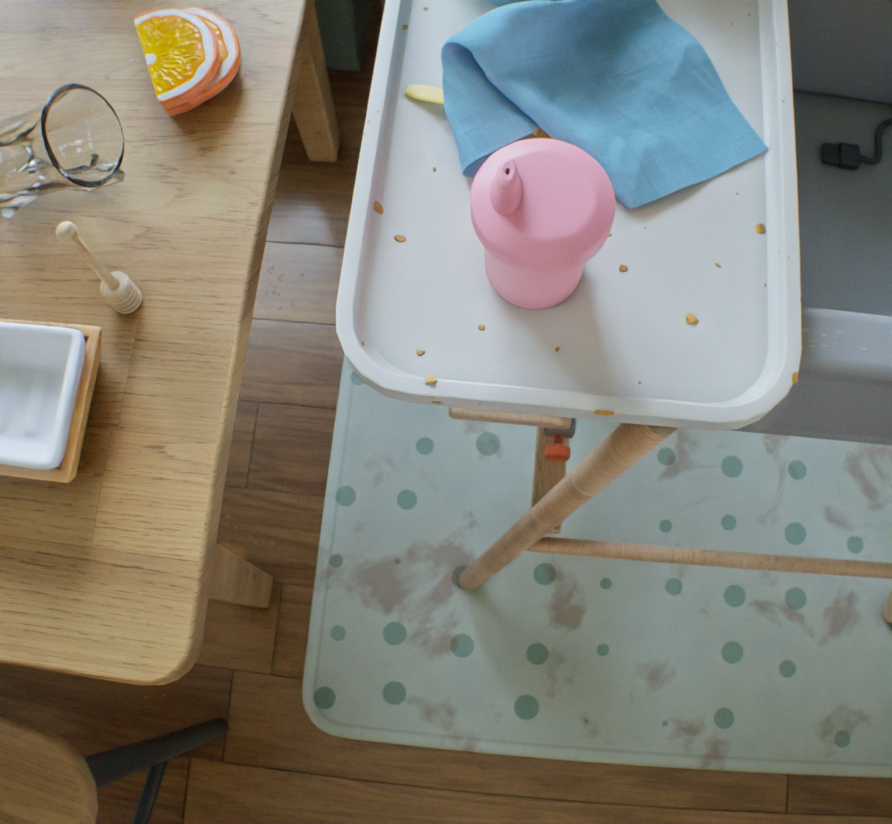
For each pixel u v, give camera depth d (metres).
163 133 0.634
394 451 1.340
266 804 1.213
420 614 1.279
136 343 0.593
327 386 1.368
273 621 1.279
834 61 0.783
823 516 1.305
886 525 1.300
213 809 1.211
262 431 1.351
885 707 1.232
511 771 1.222
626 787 1.214
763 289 0.583
